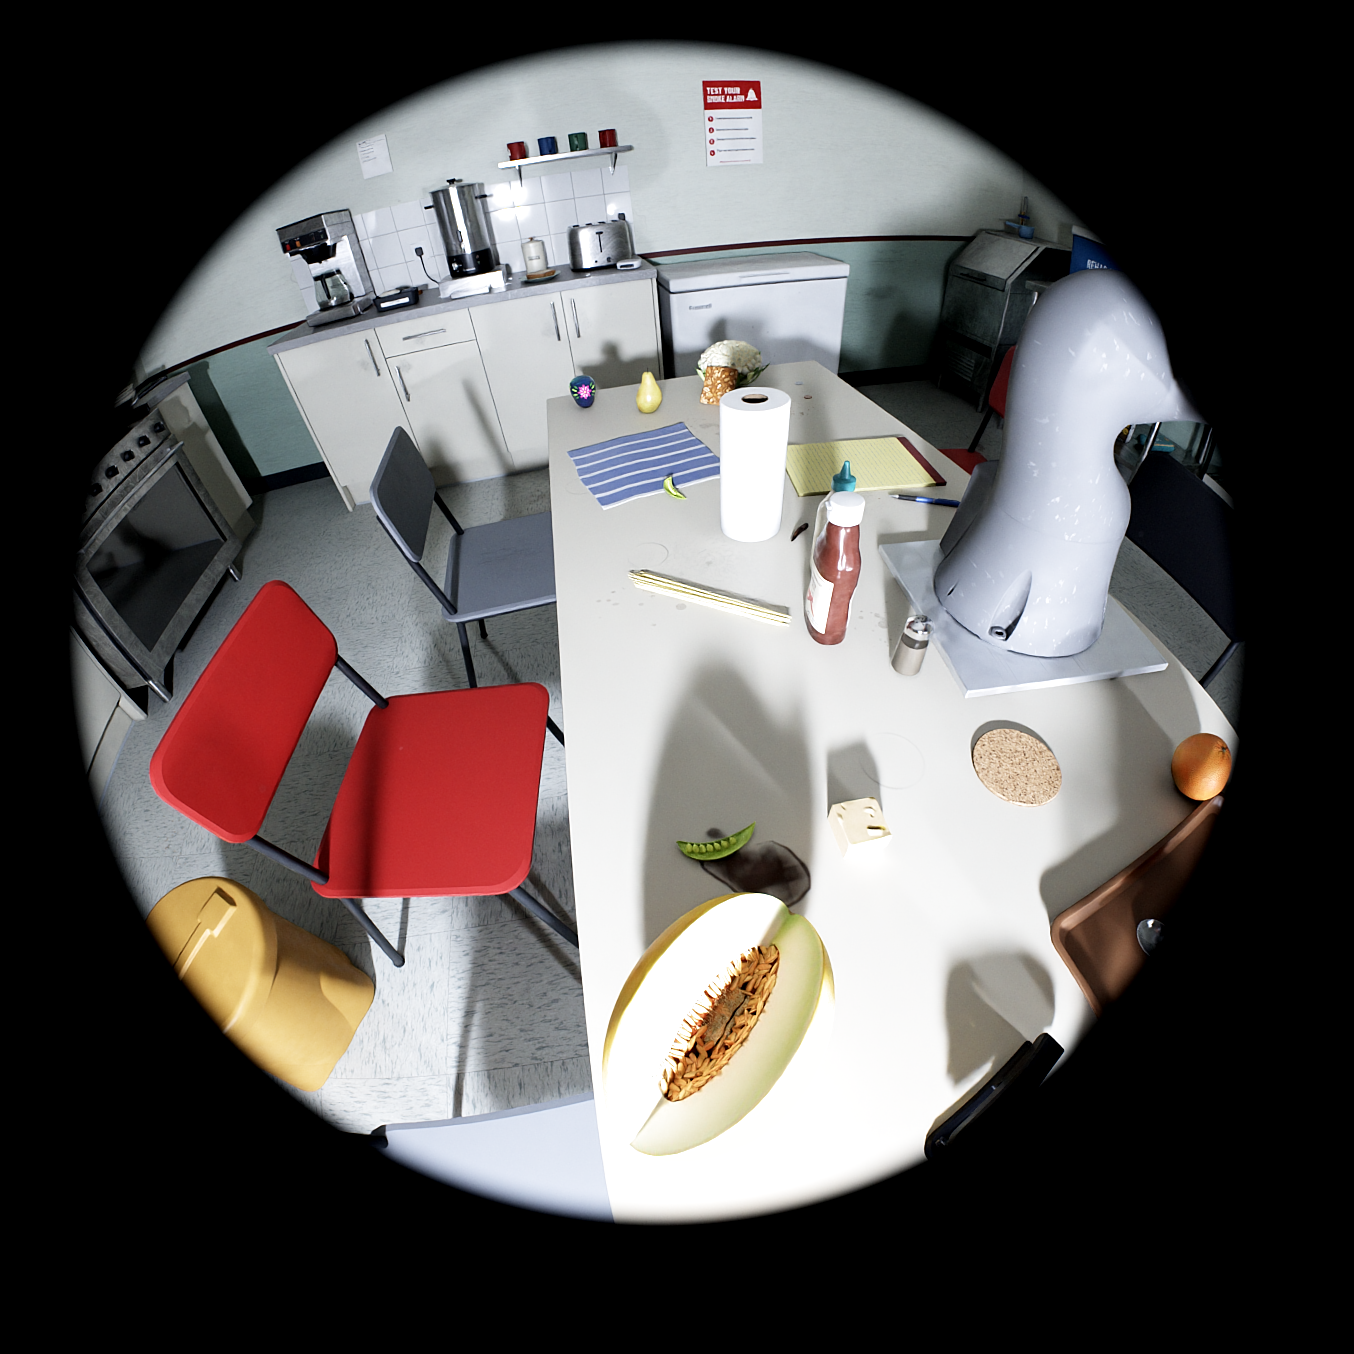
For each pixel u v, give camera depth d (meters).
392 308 2.180
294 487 3.045
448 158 2.141
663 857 0.515
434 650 1.848
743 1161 0.329
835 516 0.587
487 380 2.399
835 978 0.420
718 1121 0.280
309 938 0.977
